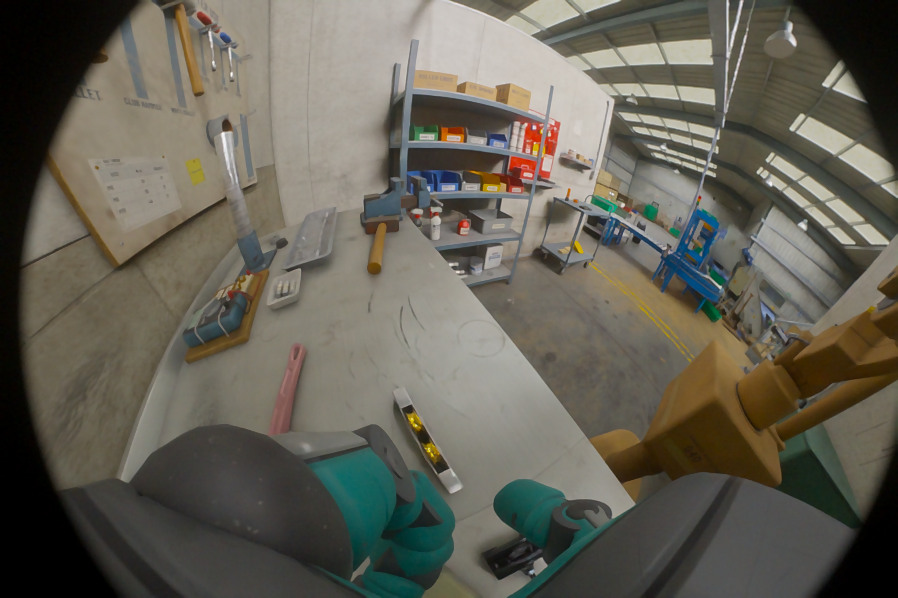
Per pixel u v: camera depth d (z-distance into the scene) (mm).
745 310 1960
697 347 1683
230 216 389
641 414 1095
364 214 654
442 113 1061
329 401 222
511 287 2002
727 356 294
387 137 1035
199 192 195
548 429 233
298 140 726
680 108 2757
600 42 1846
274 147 654
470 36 619
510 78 971
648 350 1579
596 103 1313
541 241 2468
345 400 229
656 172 10817
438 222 1365
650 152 9144
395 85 772
